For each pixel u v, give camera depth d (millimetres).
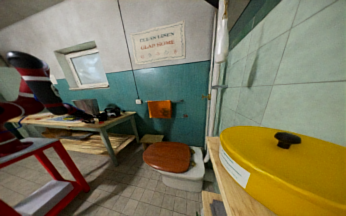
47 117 1323
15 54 425
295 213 72
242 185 102
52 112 585
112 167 1093
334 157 93
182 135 1391
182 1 837
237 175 106
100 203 738
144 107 1367
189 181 701
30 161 1269
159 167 661
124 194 795
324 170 80
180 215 643
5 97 1490
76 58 1510
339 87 123
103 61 1249
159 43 1004
